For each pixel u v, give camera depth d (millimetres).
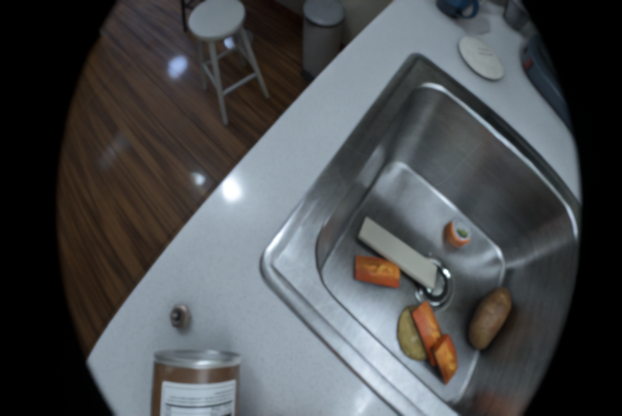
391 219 474
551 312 294
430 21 432
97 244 1107
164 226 1174
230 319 237
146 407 201
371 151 315
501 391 306
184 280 245
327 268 432
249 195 283
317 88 346
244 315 239
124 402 198
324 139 317
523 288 382
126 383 205
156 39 1622
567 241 322
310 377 226
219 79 1204
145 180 1247
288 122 322
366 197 484
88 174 1229
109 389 199
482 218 462
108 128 1340
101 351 211
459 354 398
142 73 1502
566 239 324
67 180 1203
